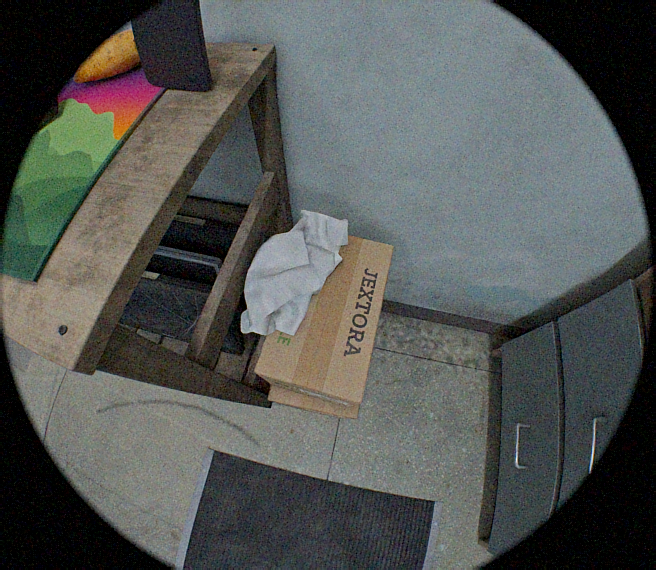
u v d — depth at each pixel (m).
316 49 0.305
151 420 0.789
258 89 0.326
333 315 0.467
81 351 0.145
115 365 0.179
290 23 0.283
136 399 0.813
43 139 0.226
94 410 0.789
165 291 0.631
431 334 0.929
